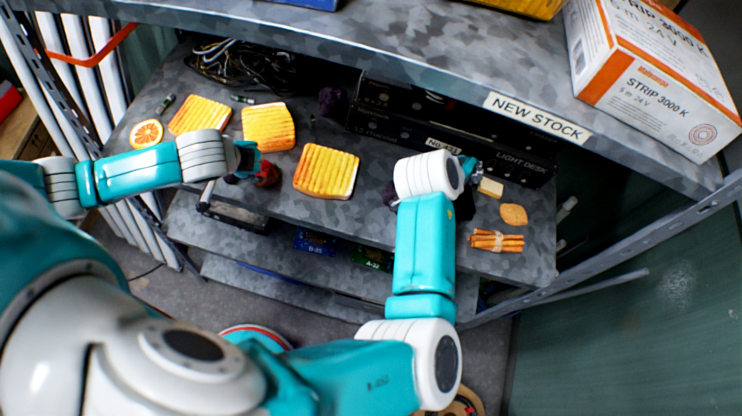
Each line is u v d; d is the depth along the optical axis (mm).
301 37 309
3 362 100
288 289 1392
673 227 422
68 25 604
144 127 676
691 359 645
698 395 587
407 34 323
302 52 325
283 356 200
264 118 709
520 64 337
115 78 731
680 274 762
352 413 205
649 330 813
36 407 100
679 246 789
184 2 299
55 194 338
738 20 438
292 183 686
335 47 312
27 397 99
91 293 138
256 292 1364
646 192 935
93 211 1419
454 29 340
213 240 1015
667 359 718
